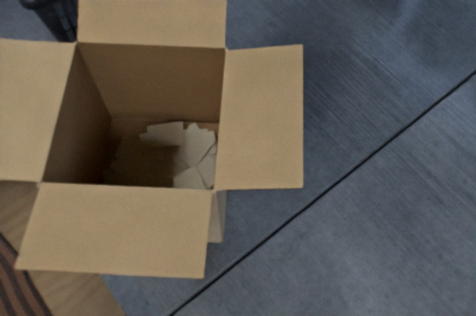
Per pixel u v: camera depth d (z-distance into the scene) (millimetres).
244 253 1090
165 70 1041
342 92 1271
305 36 1352
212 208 898
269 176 825
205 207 812
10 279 1056
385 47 1333
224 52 969
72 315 1032
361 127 1225
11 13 1396
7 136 876
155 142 1174
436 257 1080
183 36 963
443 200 1138
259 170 833
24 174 845
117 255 765
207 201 818
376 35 1352
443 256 1081
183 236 783
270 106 885
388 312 1030
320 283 1057
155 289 1054
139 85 1097
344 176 1187
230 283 1058
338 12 1389
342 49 1331
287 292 1049
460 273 1064
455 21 1371
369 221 1117
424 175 1166
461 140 1207
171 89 1105
